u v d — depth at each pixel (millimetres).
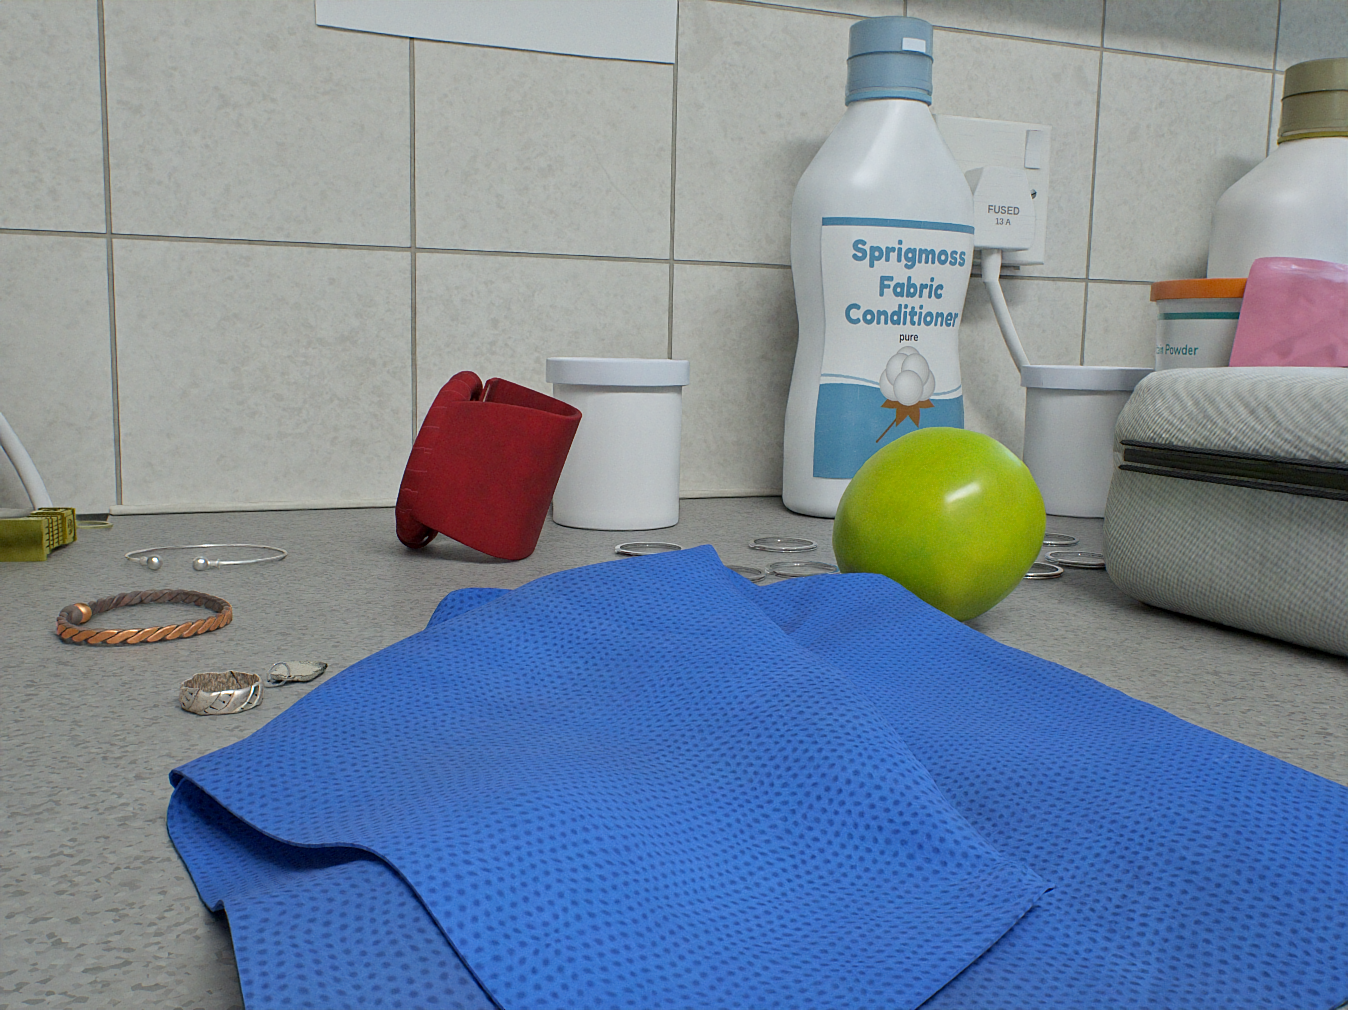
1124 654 393
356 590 464
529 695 279
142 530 591
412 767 237
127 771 270
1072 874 218
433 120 671
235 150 637
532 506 523
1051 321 835
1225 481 408
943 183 668
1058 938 200
